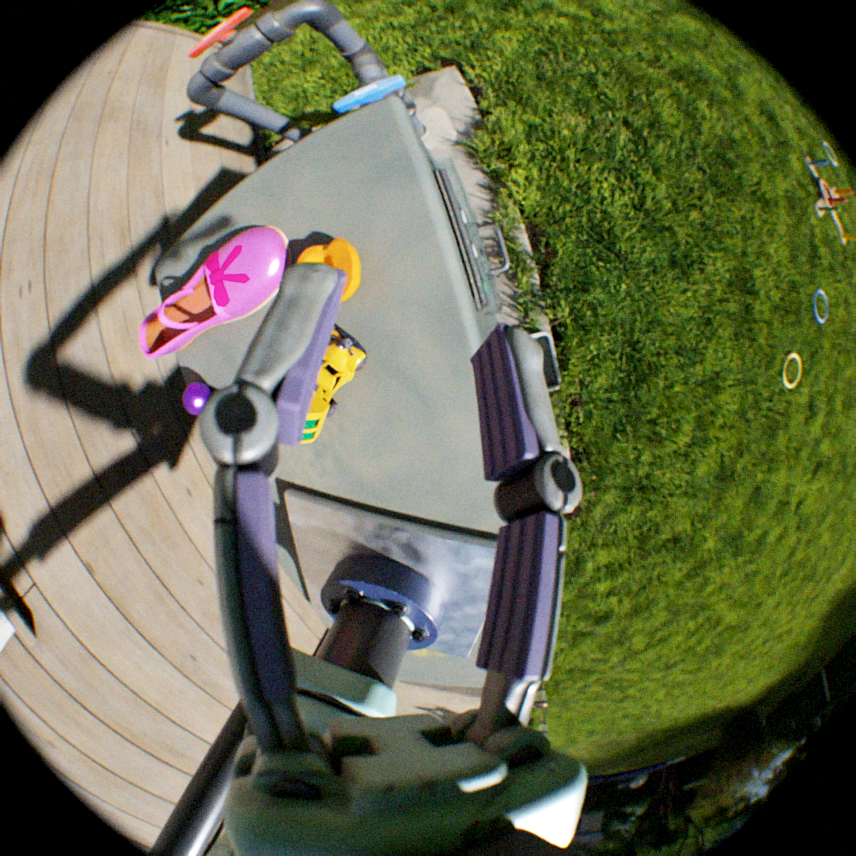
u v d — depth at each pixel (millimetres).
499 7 318
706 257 615
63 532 254
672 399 833
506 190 705
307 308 51
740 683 1547
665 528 1036
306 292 52
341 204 231
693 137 429
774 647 1207
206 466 611
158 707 285
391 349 280
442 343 267
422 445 314
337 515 363
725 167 434
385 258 246
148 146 341
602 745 2681
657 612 1215
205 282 282
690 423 859
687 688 1583
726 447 831
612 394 917
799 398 636
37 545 190
